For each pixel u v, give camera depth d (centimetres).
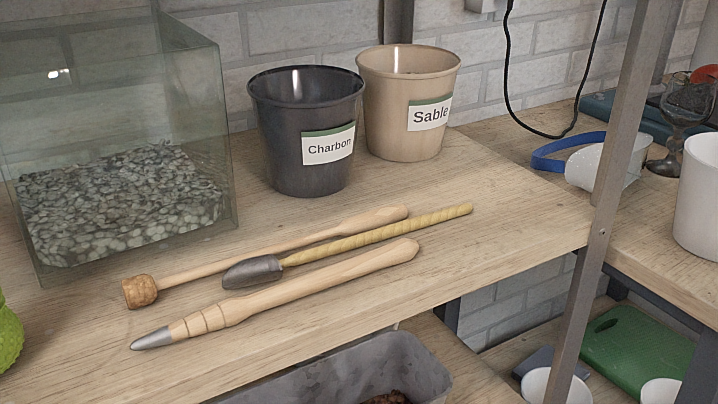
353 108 66.2
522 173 76.0
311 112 63.1
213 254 60.4
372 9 90.7
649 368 135.0
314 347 52.0
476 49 104.6
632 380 131.9
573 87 122.5
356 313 52.9
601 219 66.0
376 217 62.9
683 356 138.3
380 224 63.2
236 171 76.1
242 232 63.9
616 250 75.9
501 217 66.7
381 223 63.2
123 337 50.0
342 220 66.1
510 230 64.4
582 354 139.7
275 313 52.7
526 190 72.1
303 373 79.7
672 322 162.5
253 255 57.4
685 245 74.9
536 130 104.3
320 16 86.9
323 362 80.9
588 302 73.0
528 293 149.1
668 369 134.8
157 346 48.0
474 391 91.4
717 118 97.4
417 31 96.9
